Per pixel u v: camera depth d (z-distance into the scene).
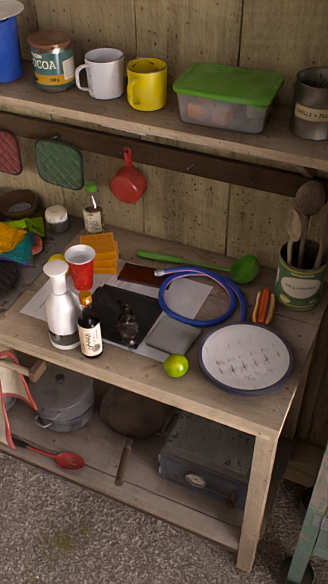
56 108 1.397
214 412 1.355
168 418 2.005
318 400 2.022
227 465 1.816
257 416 1.329
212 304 1.591
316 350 1.831
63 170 1.731
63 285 1.386
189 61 1.415
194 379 1.408
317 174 1.460
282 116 1.336
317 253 1.556
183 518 1.884
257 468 1.521
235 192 1.593
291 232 1.457
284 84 1.354
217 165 1.535
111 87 1.394
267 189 1.518
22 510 2.083
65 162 1.709
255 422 1.317
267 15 1.276
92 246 1.665
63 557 1.962
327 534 1.606
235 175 1.532
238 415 1.332
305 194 1.431
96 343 1.427
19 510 2.084
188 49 1.398
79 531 2.024
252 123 1.315
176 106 1.382
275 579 1.897
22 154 1.834
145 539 2.000
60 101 1.413
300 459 2.064
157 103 1.357
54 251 1.764
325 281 1.652
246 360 1.415
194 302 1.596
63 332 1.446
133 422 2.145
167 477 1.970
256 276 1.668
